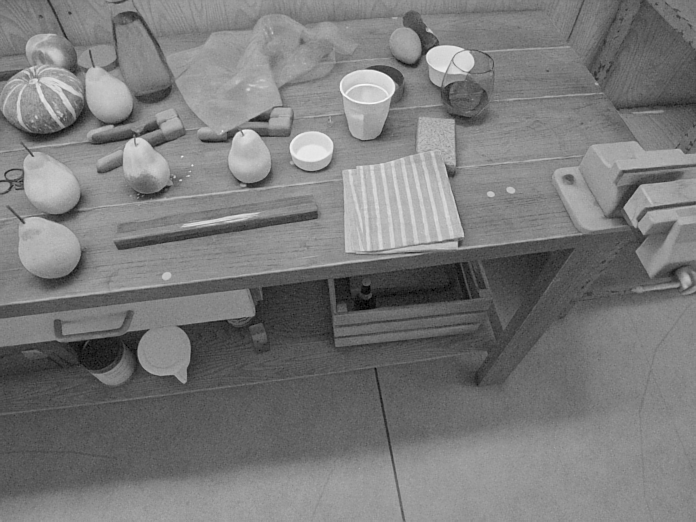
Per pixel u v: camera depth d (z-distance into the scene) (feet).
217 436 4.547
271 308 4.593
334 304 3.851
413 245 2.247
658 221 1.854
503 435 4.566
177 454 4.447
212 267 2.205
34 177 2.154
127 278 2.168
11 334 2.488
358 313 3.808
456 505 4.220
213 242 2.284
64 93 2.559
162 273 2.185
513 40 3.271
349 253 2.253
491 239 2.304
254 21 3.313
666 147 4.010
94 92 2.532
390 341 4.394
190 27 3.274
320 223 2.351
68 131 2.726
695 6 3.115
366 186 2.449
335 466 4.406
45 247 1.960
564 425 4.616
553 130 2.750
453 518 4.160
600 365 4.964
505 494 4.269
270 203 2.382
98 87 2.521
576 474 4.359
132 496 4.232
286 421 4.635
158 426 4.590
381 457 4.453
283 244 2.279
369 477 4.354
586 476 4.348
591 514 4.164
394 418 4.658
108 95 2.558
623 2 3.534
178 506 4.195
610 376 4.895
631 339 5.130
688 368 4.938
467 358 5.009
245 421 4.631
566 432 4.578
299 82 2.975
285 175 2.532
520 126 2.765
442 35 3.291
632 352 5.044
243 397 4.764
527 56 3.162
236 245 2.275
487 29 3.344
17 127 2.582
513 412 4.691
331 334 4.447
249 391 4.799
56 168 2.208
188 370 4.239
